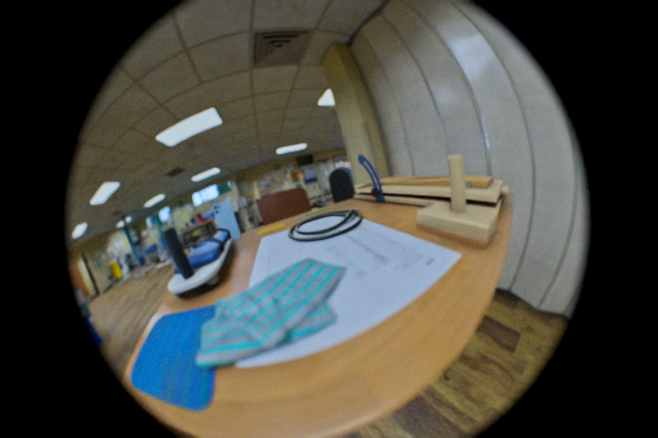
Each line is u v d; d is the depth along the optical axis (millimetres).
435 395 207
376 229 323
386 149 1264
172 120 1036
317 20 497
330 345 101
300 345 105
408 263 182
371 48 693
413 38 384
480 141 460
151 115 634
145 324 570
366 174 1405
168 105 741
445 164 783
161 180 2527
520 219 350
